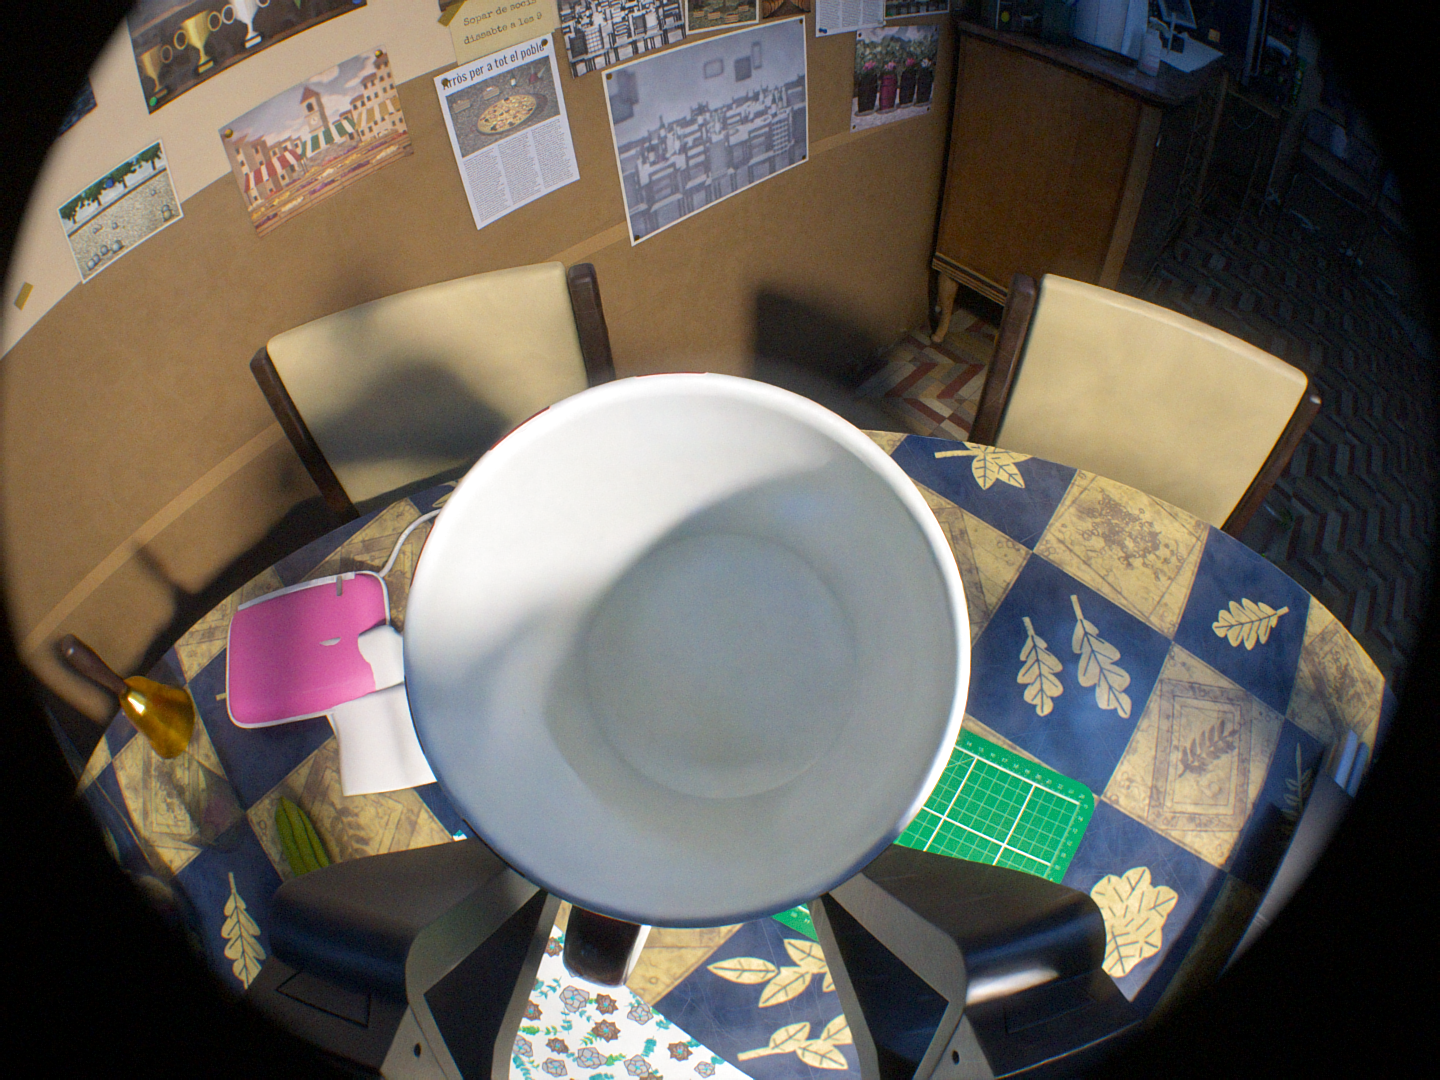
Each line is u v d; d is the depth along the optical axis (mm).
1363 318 1976
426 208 732
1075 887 322
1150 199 1172
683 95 895
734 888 81
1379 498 1308
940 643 88
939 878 75
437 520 94
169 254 506
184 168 469
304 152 573
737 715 171
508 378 580
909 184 1442
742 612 181
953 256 1606
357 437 582
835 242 1370
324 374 525
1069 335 504
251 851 342
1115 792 364
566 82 759
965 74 1256
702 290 1175
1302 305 2008
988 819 367
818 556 159
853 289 1524
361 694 427
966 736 410
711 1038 280
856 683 164
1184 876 302
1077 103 1088
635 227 988
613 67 790
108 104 350
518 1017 73
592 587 163
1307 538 1272
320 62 522
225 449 681
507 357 564
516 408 605
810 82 1047
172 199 476
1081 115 1098
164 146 435
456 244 793
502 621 118
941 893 69
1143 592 471
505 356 563
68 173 349
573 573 147
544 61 716
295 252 633
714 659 177
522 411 609
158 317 530
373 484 627
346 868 63
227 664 439
